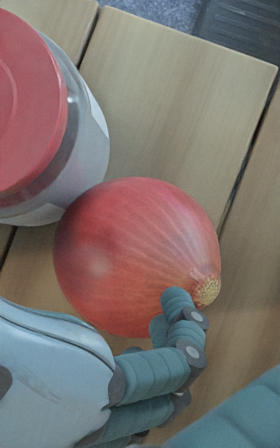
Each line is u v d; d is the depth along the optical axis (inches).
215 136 14.24
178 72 14.34
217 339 14.09
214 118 14.26
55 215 12.96
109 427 8.81
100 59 14.43
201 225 11.88
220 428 2.73
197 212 12.04
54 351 7.85
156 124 14.32
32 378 7.74
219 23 45.90
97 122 12.06
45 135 9.66
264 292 14.07
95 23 14.79
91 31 14.71
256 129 14.95
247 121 14.22
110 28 14.45
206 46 14.32
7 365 7.63
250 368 14.03
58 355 7.86
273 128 14.19
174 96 14.32
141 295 11.45
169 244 11.38
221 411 2.84
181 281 11.35
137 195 11.82
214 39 45.88
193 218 11.84
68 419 8.16
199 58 14.32
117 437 9.19
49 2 14.54
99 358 8.11
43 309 14.30
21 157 9.67
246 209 14.15
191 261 11.40
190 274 11.36
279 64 45.50
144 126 14.33
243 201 14.16
